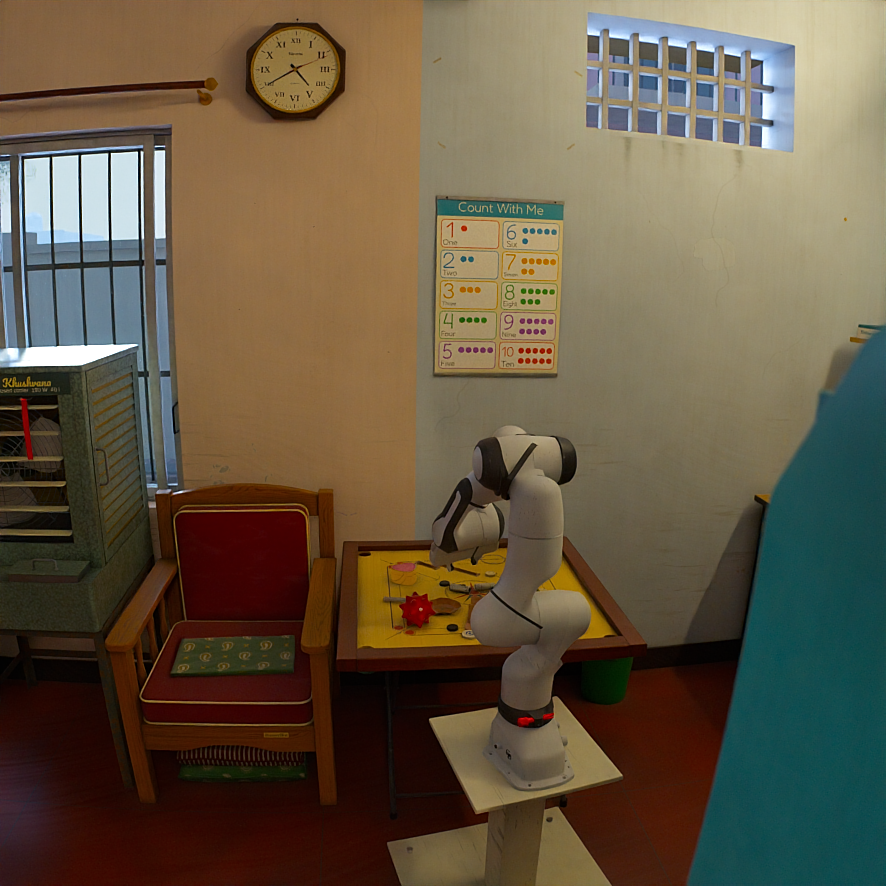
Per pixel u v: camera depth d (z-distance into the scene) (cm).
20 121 202.1
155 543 242.3
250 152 214.5
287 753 205.4
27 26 194.5
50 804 185.3
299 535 230.4
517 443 143.8
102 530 188.6
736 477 261.4
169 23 200.7
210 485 233.4
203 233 219.1
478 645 174.4
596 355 243.6
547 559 138.7
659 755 222.5
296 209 220.7
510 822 153.7
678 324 244.2
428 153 221.0
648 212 233.3
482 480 144.0
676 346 246.0
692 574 269.4
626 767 217.0
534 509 136.9
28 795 187.5
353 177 220.3
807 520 28.8
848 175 237.3
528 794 139.0
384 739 231.6
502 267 232.0
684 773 212.6
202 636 219.3
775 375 253.1
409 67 213.3
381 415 240.4
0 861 160.5
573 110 222.2
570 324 239.9
